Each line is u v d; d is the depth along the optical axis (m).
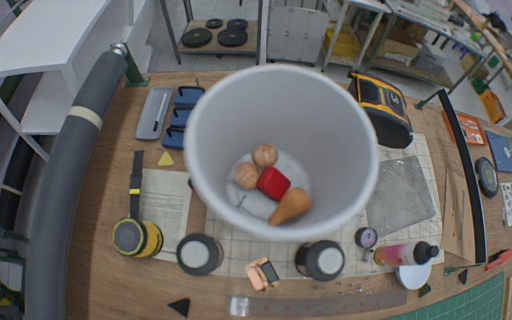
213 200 0.277
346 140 0.385
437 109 0.703
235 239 0.520
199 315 0.444
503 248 0.449
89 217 0.531
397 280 0.463
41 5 0.453
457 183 0.568
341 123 0.385
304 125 0.478
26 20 0.408
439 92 0.574
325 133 0.442
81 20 0.471
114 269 0.478
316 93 0.390
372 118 0.523
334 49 1.777
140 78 0.701
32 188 1.414
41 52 0.388
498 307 0.346
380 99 0.534
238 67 1.893
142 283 0.469
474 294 0.400
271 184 0.504
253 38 1.811
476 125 0.673
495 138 0.648
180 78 0.727
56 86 0.713
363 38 1.843
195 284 0.475
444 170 0.592
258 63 1.875
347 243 0.512
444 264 0.465
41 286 0.273
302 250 0.470
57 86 0.715
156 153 0.612
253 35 1.831
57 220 0.344
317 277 0.392
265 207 0.545
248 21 1.934
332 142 0.432
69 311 0.412
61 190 0.364
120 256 0.494
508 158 0.604
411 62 1.750
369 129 0.322
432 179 0.579
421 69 1.720
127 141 0.628
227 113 0.413
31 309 0.239
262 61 1.928
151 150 0.616
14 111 1.183
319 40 1.611
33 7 0.438
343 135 0.391
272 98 0.435
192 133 0.317
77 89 0.505
